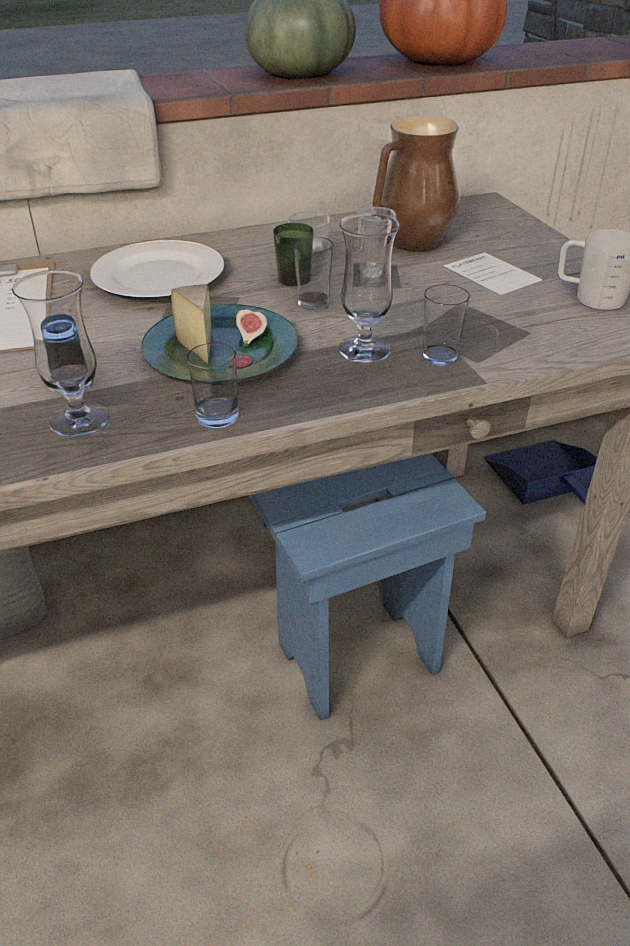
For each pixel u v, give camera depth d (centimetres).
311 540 130.7
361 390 111.9
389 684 161.4
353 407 108.5
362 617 175.5
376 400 109.9
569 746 149.9
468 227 159.6
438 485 141.7
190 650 168.6
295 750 149.7
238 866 132.6
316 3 145.7
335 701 158.3
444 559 143.1
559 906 127.1
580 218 192.3
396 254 149.2
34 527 103.3
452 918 125.8
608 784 143.7
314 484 142.1
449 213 144.2
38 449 101.4
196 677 163.1
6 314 130.2
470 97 164.1
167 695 159.6
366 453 115.7
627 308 131.2
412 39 157.0
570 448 220.1
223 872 131.8
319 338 123.8
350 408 108.3
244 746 150.4
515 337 123.7
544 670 163.8
